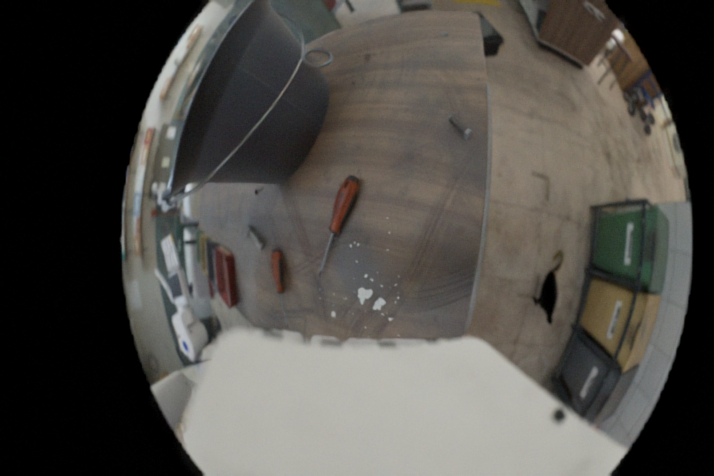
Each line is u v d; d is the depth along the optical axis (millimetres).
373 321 251
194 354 156
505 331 1000
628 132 524
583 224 828
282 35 101
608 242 611
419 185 225
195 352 162
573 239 855
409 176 228
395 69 222
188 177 85
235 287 354
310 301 278
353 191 227
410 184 228
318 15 746
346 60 240
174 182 60
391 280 241
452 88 206
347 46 238
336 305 265
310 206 267
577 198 828
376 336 252
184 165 66
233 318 1866
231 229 351
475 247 214
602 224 681
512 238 969
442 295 227
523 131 899
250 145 149
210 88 51
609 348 420
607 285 580
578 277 851
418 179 225
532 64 802
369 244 245
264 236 303
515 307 980
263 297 318
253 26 52
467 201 213
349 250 253
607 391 291
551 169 870
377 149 235
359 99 238
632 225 382
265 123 150
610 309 506
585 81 649
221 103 76
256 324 340
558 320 900
